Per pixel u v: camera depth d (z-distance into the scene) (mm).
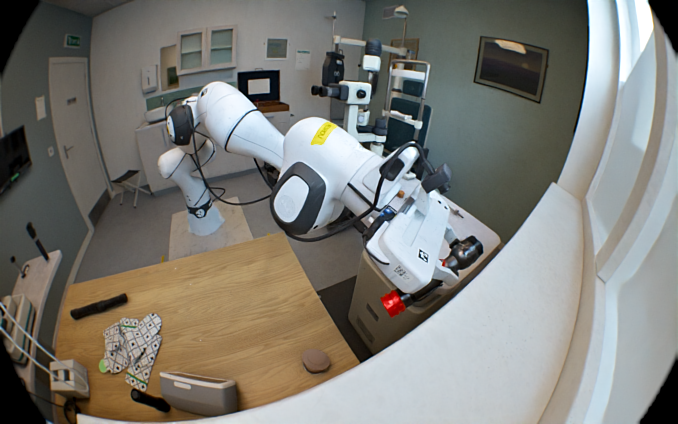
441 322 148
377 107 3001
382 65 2644
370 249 220
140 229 1531
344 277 1467
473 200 2023
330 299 1275
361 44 1721
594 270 143
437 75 1976
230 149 372
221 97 335
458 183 2152
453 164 2153
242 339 390
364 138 867
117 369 194
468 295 170
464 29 1458
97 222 1406
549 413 50
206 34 1578
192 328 377
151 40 1336
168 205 1920
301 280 558
